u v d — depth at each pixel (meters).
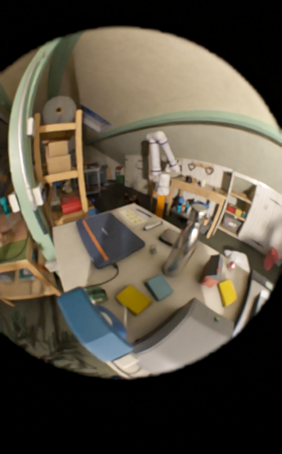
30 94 0.192
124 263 0.360
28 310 0.372
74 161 4.110
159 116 1.111
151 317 0.168
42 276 0.459
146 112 1.190
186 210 1.782
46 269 0.714
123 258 0.382
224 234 1.304
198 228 0.209
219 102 0.372
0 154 2.073
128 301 0.211
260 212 0.646
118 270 0.332
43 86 0.667
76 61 0.370
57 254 0.375
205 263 0.302
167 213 2.020
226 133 0.650
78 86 0.911
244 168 0.800
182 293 0.220
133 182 3.506
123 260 0.373
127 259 0.378
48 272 0.691
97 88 0.936
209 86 0.283
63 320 0.433
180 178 1.833
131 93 0.906
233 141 0.650
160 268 0.328
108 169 4.733
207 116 0.586
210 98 0.411
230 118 0.383
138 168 3.133
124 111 1.361
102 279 0.297
